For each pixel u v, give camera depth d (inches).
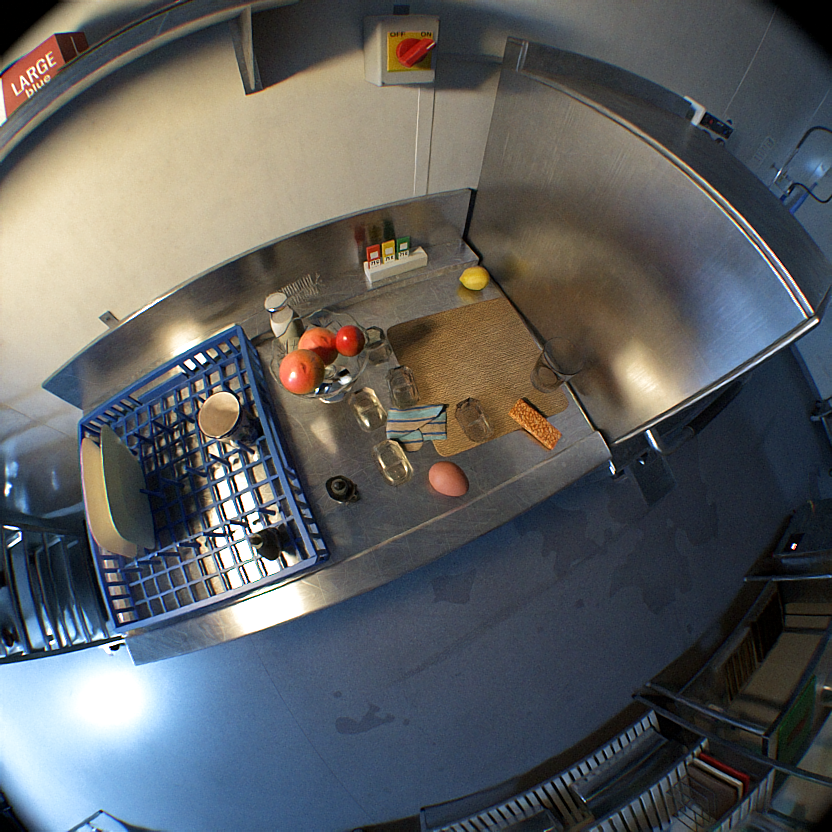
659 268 13.98
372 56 10.58
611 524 57.81
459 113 17.71
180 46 5.53
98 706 36.32
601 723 44.26
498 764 41.87
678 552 56.02
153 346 24.04
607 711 45.17
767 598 41.37
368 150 18.76
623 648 49.76
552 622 51.82
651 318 16.26
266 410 23.51
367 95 14.27
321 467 24.38
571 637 50.84
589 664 48.94
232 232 20.01
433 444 25.31
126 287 18.03
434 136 19.33
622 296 17.62
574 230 18.37
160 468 22.94
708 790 14.49
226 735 40.66
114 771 28.77
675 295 13.86
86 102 4.75
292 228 22.64
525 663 49.30
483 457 25.16
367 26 8.70
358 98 14.29
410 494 24.06
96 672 39.86
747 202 8.76
